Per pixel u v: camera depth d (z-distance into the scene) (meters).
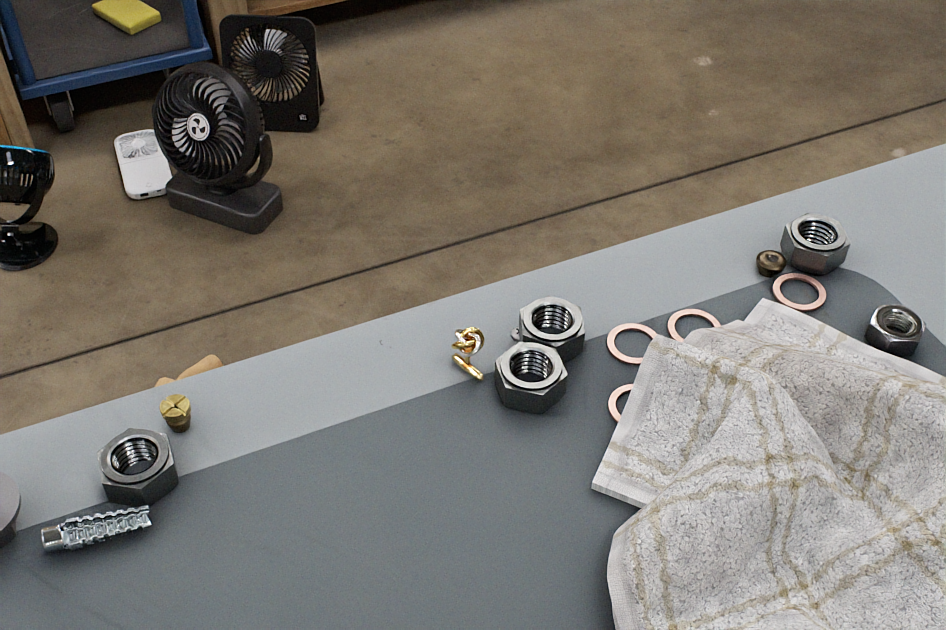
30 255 1.676
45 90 1.784
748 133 1.934
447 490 0.424
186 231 1.730
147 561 0.400
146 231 1.729
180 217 1.754
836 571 0.383
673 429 0.431
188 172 1.678
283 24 1.821
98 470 0.428
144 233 1.726
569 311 0.472
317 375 0.465
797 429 0.408
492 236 1.733
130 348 1.554
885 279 0.511
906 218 0.542
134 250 1.698
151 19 1.892
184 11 1.807
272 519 0.413
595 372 0.468
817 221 0.517
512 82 2.036
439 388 0.460
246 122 1.604
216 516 0.414
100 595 0.390
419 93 2.006
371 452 0.436
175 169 1.840
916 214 0.544
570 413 0.452
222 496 0.420
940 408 0.387
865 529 0.402
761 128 1.945
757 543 0.391
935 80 2.060
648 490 0.420
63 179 1.817
